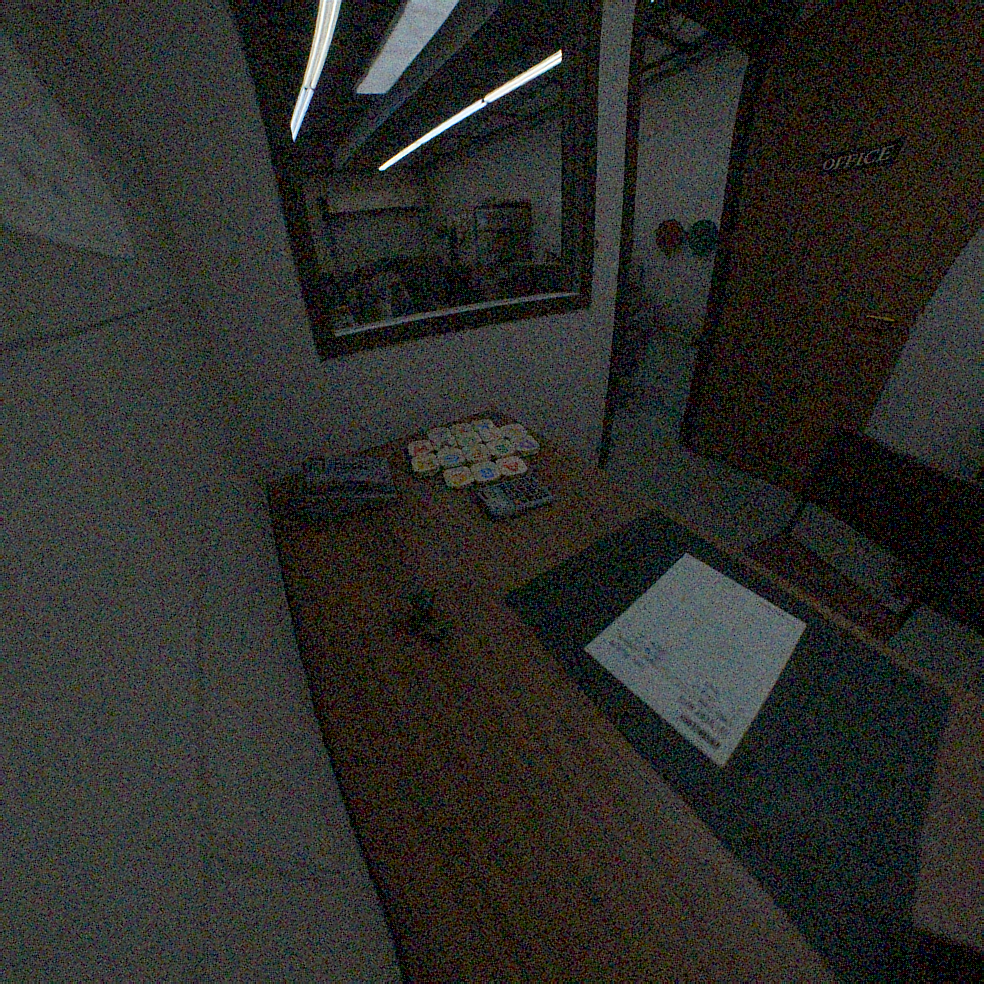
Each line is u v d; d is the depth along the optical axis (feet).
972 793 0.995
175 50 1.698
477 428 3.492
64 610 0.389
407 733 1.369
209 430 1.663
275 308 2.698
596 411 5.437
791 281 4.905
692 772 1.156
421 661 1.633
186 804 0.446
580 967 0.782
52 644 0.353
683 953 0.786
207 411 1.751
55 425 0.491
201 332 2.267
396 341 3.340
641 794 1.127
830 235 4.240
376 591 1.988
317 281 2.740
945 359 3.972
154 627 0.594
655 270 16.275
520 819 1.102
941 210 3.436
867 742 1.120
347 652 1.683
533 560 2.109
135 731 0.422
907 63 3.316
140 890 0.331
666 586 1.869
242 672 0.923
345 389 3.332
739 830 0.982
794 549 3.117
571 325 4.412
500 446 3.122
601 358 4.968
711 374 6.624
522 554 2.154
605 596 1.856
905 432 4.608
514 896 0.918
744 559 1.975
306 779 0.973
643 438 8.227
